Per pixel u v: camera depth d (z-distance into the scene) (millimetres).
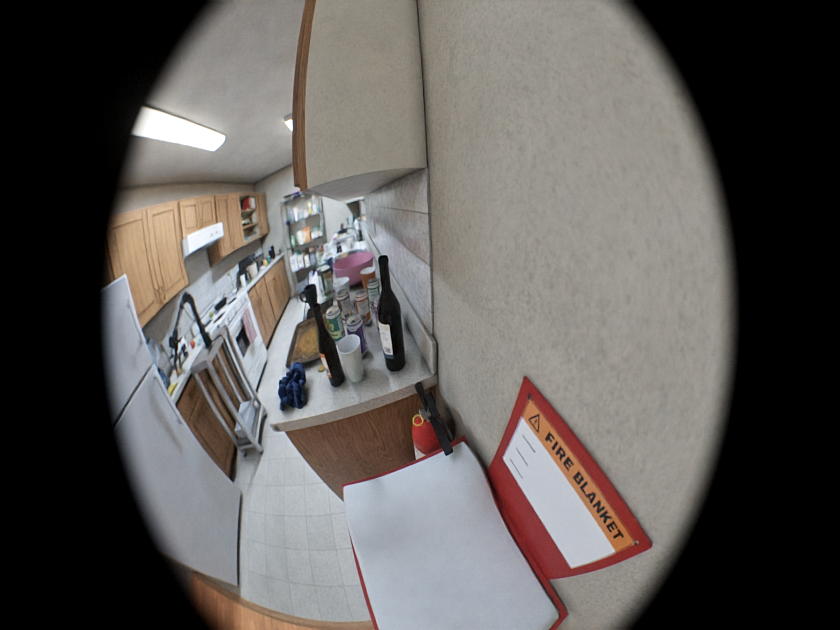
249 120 703
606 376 102
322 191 433
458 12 109
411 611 124
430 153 361
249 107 558
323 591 377
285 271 3356
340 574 512
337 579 478
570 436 141
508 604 103
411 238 583
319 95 224
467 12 98
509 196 197
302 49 140
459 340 412
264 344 2066
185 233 507
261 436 1157
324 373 604
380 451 668
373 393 541
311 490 933
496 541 222
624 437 69
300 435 491
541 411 192
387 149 338
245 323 1469
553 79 74
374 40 200
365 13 145
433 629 90
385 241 1050
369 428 594
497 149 189
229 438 826
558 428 161
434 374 589
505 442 276
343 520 817
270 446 1113
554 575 98
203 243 803
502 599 117
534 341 204
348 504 276
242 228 1812
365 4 127
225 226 1306
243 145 970
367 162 333
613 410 89
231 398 1045
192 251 664
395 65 251
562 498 137
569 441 142
